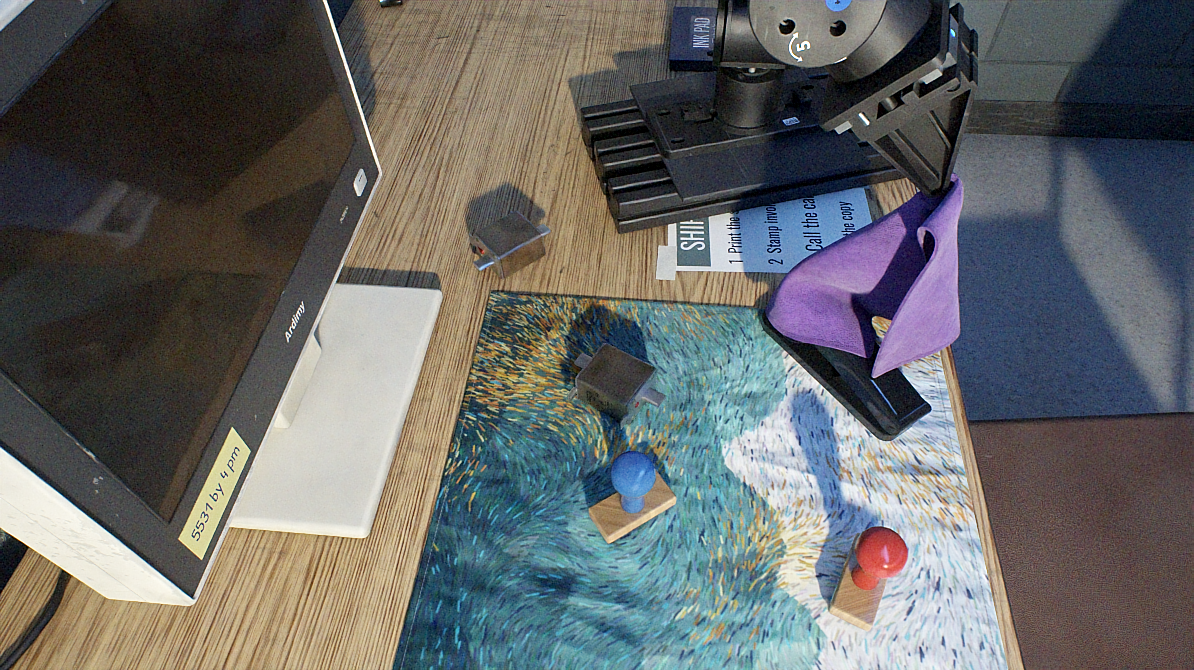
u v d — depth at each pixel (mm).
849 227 754
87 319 363
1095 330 1604
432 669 506
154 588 439
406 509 579
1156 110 1914
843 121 434
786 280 609
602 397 607
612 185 740
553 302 701
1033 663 738
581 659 507
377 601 537
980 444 885
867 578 502
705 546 553
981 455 876
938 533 555
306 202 568
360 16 1027
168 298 420
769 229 755
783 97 794
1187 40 1777
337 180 615
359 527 557
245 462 508
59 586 545
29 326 331
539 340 674
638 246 746
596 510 554
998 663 499
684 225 762
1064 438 887
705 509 571
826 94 459
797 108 782
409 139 860
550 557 551
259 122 498
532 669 504
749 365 651
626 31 988
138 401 402
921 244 501
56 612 539
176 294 426
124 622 533
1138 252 1737
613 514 552
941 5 421
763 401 628
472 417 626
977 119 1982
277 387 544
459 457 604
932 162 488
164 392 422
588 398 622
